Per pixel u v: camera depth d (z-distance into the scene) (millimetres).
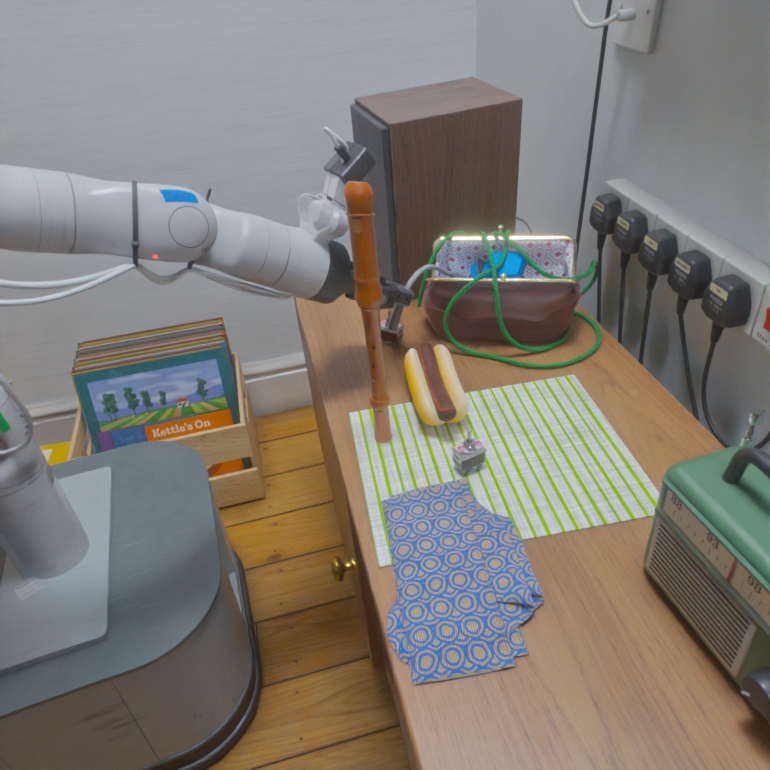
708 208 766
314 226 724
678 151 798
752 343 740
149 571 975
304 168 1406
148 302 1494
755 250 708
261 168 1385
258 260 678
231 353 1546
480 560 611
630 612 573
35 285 525
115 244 588
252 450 1405
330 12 1254
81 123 1259
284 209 1446
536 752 488
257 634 1218
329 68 1308
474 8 1311
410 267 1001
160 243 600
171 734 964
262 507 1465
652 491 679
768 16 642
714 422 834
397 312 860
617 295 998
